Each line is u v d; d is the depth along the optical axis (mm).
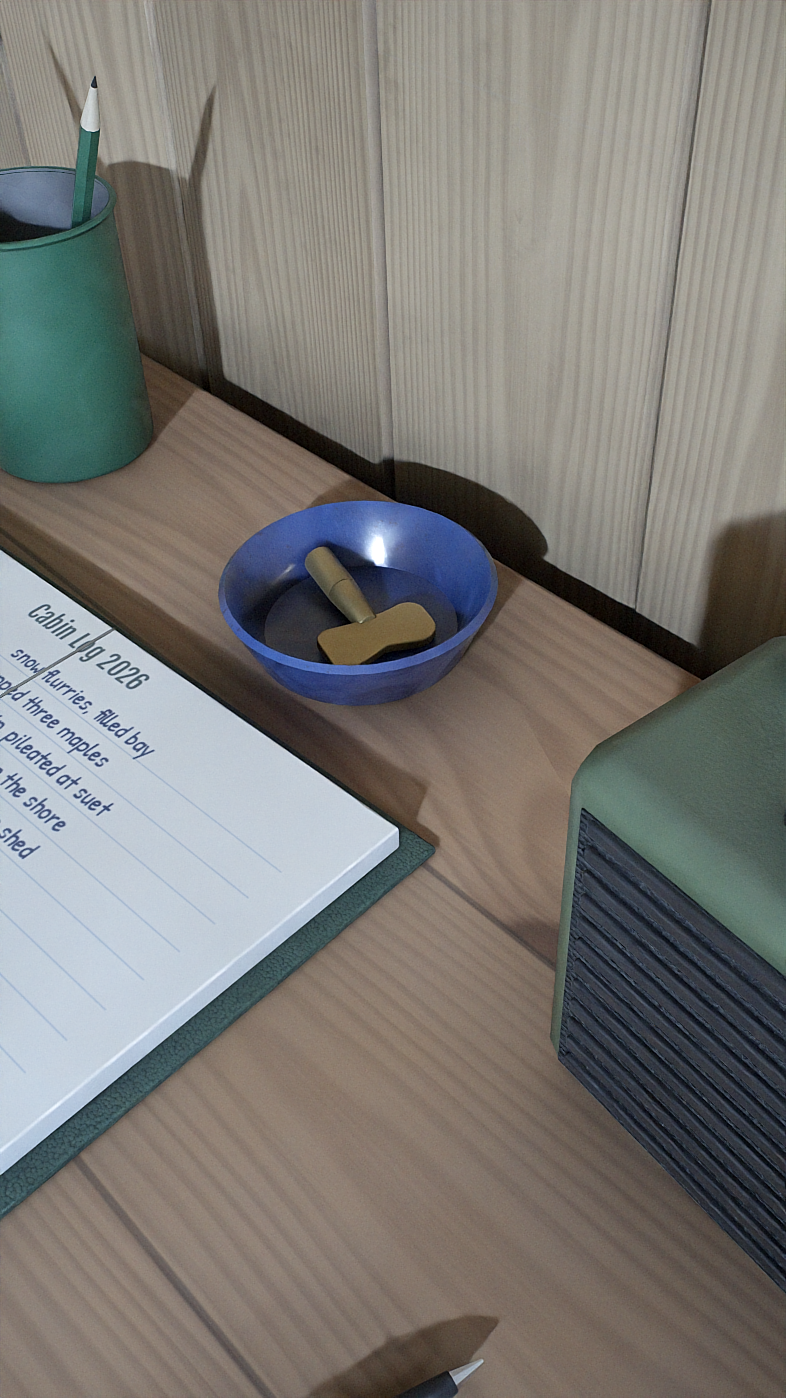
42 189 539
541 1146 330
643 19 373
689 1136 290
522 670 460
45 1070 336
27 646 459
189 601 494
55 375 520
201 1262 311
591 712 443
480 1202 320
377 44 458
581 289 440
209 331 628
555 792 417
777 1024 241
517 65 414
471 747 433
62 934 367
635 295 424
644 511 474
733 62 359
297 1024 358
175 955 361
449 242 475
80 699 438
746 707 273
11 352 512
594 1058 314
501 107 427
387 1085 343
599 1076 312
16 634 464
